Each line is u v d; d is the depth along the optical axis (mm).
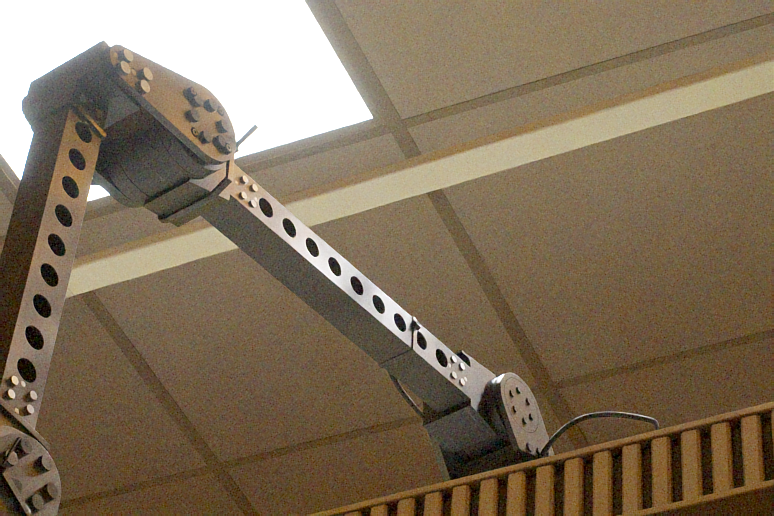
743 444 900
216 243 2266
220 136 1605
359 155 3367
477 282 3535
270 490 3927
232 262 3544
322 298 1722
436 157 2169
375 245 3495
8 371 1350
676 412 3713
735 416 911
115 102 1549
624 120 2114
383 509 963
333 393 3740
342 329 1748
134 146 1595
